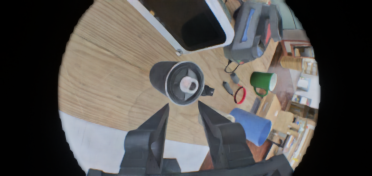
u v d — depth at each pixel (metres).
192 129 0.402
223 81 0.410
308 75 4.092
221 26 0.165
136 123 0.288
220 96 0.442
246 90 0.537
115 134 0.328
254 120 0.415
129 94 0.262
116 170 0.352
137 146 0.080
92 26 0.190
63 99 0.188
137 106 0.279
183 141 0.392
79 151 0.275
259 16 0.292
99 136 0.303
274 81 0.495
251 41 0.297
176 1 0.161
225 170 0.071
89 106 0.221
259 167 0.068
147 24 0.246
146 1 0.186
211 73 0.387
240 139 0.084
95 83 0.219
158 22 0.232
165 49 0.283
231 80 0.456
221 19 0.158
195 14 0.167
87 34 0.189
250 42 0.298
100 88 0.226
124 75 0.247
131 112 0.274
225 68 0.396
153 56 0.272
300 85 4.165
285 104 3.729
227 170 0.071
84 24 0.180
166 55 0.288
